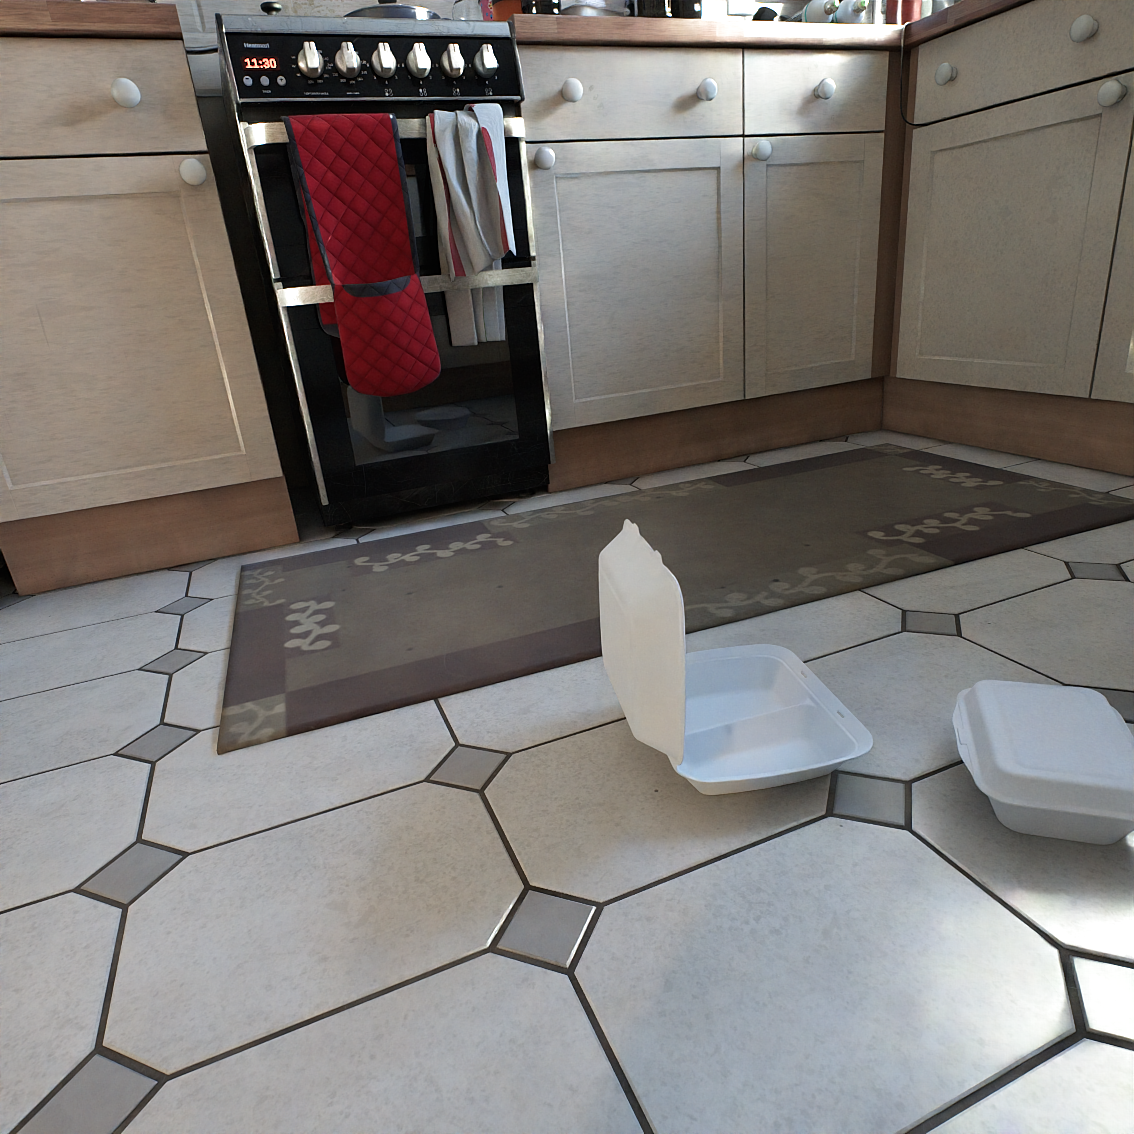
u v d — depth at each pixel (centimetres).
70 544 139.4
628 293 161.4
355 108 130.4
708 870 61.8
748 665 87.1
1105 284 139.6
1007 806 60.7
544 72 141.2
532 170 145.7
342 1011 52.6
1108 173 135.1
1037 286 152.1
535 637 103.2
